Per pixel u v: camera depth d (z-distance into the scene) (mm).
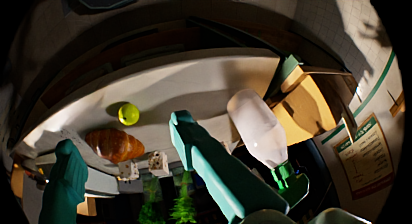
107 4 279
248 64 157
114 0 283
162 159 276
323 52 629
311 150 1047
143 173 363
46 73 364
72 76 330
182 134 70
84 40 476
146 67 126
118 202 4458
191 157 65
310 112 163
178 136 70
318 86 137
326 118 127
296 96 192
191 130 76
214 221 3096
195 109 205
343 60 423
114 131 162
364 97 275
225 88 185
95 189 221
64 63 474
